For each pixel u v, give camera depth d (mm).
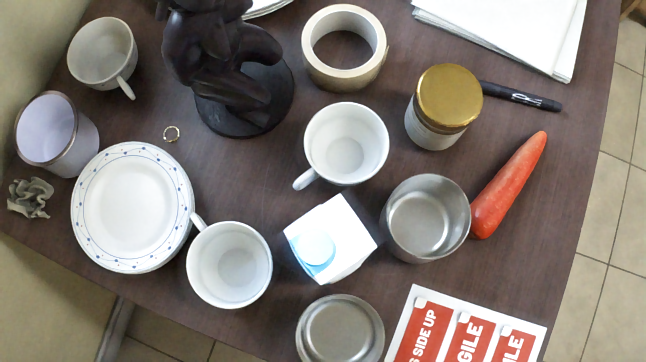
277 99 618
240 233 564
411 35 656
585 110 642
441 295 579
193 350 1255
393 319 572
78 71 589
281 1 629
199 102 614
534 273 589
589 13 680
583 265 1343
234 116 611
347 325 559
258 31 539
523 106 639
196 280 529
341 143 612
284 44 647
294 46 646
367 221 598
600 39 670
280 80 624
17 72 578
